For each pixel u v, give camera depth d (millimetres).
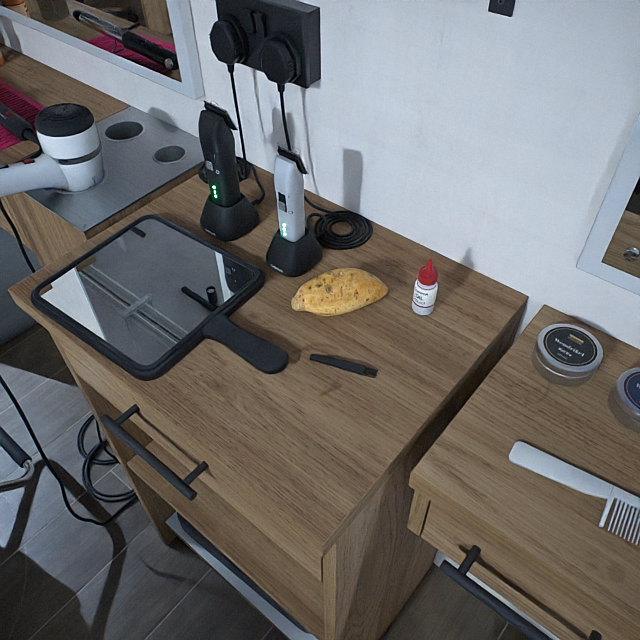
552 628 612
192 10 815
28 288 751
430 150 692
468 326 693
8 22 1184
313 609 921
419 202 751
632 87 512
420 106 665
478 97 612
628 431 594
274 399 629
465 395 707
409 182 742
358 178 797
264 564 969
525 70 564
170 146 970
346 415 613
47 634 1262
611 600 487
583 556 512
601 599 488
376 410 617
